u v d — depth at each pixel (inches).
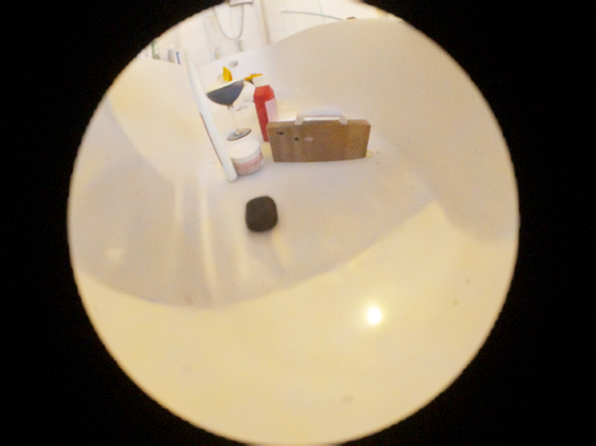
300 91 22.82
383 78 8.31
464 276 3.75
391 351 3.51
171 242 6.10
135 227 3.91
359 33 5.00
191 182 10.52
